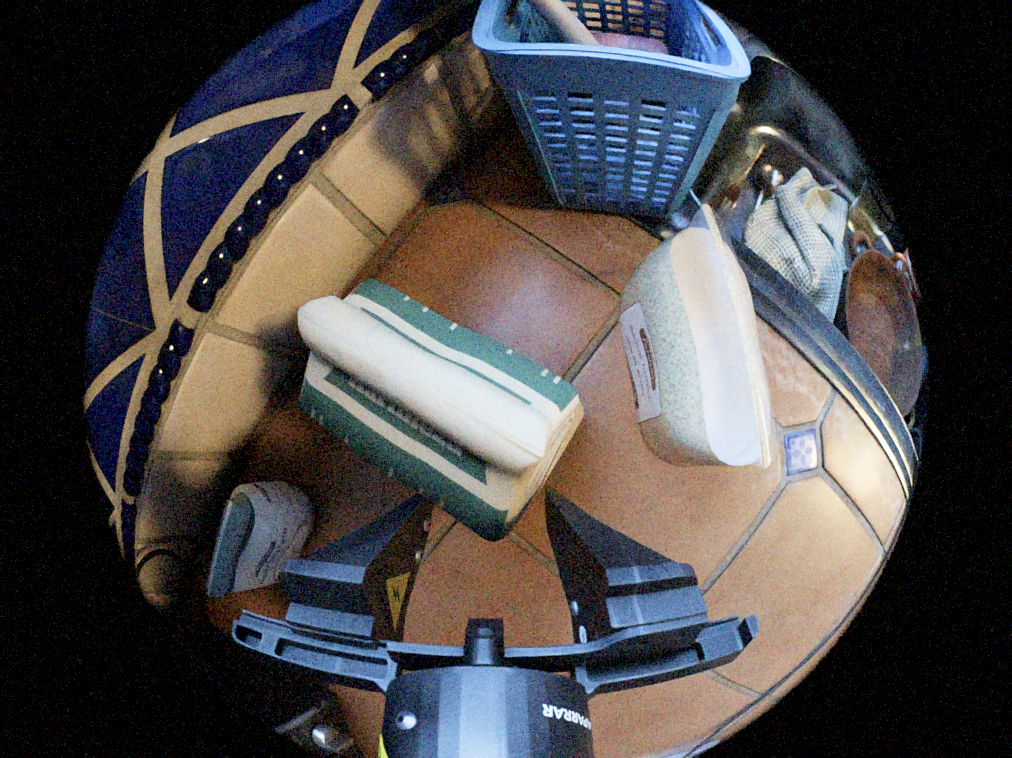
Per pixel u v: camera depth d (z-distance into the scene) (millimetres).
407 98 225
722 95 129
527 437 128
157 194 126
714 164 418
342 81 178
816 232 362
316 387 169
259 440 319
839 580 214
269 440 314
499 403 133
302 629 102
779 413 249
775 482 242
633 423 267
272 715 176
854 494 224
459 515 156
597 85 148
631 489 261
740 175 435
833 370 239
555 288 288
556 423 148
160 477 230
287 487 274
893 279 321
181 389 219
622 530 258
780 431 248
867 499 220
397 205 297
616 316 280
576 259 288
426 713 70
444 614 270
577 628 132
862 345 357
